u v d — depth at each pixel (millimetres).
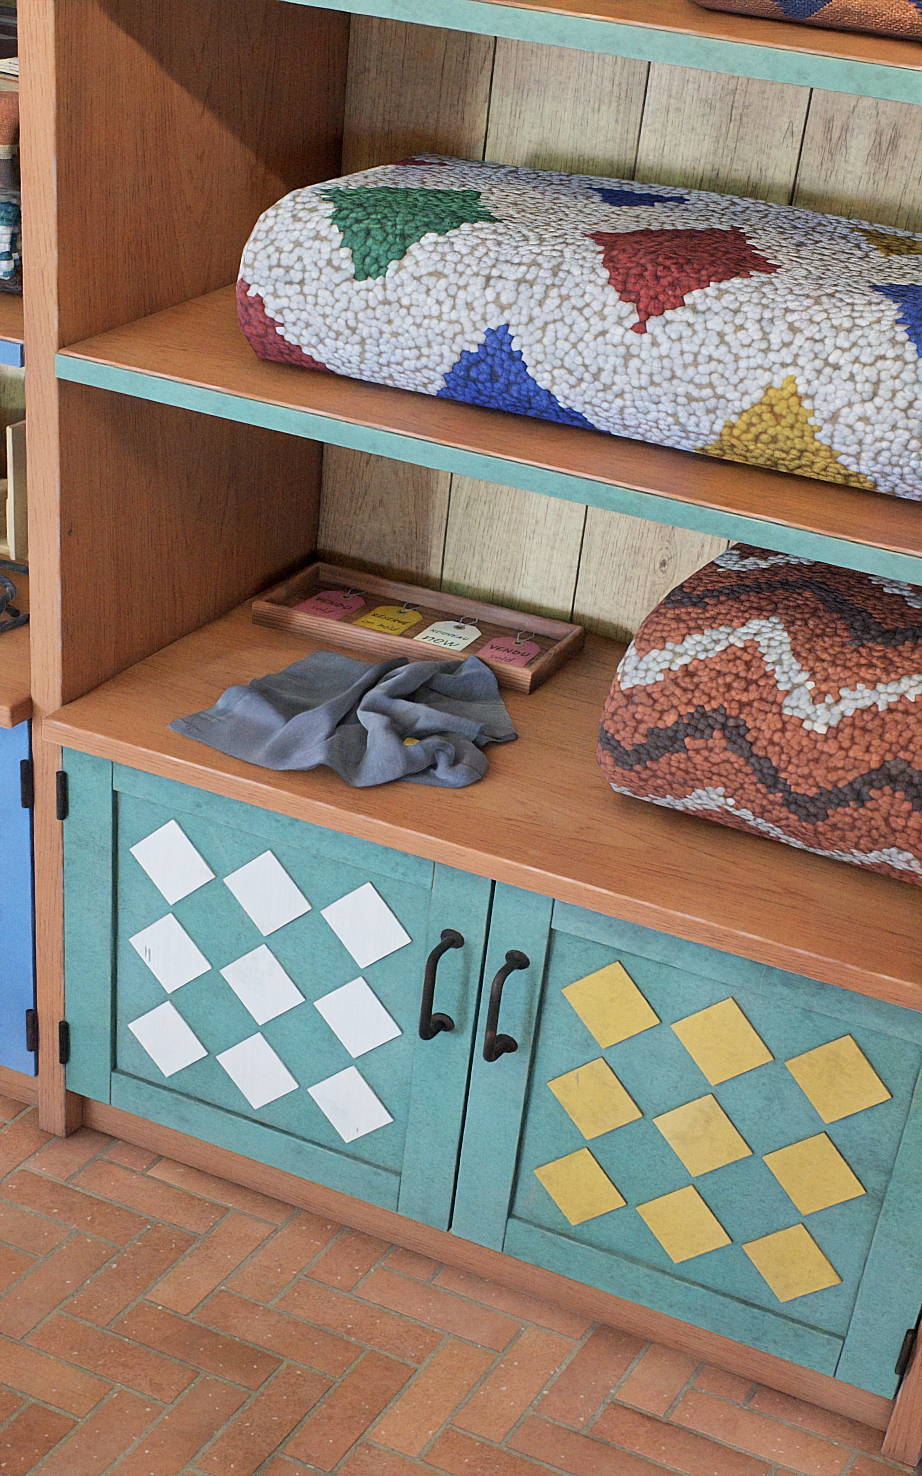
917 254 1806
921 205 1970
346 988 2136
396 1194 2239
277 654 2248
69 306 1906
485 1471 2061
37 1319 2194
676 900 1887
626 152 2069
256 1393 2129
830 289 1693
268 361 1923
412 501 2365
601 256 1740
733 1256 2083
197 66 1944
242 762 2046
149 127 1915
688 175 2053
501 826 1976
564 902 1956
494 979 1987
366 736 2101
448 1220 2223
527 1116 2115
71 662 2108
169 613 2232
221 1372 2148
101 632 2135
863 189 1986
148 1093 2335
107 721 2098
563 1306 2255
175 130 1949
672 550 2252
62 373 1918
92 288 1926
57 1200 2352
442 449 1782
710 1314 2122
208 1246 2303
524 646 2282
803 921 1872
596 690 2226
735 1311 2106
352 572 2373
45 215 1850
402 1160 2222
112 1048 2331
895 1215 1960
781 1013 1918
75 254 1888
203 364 1904
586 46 1567
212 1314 2217
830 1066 1918
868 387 1646
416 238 1775
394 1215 2303
